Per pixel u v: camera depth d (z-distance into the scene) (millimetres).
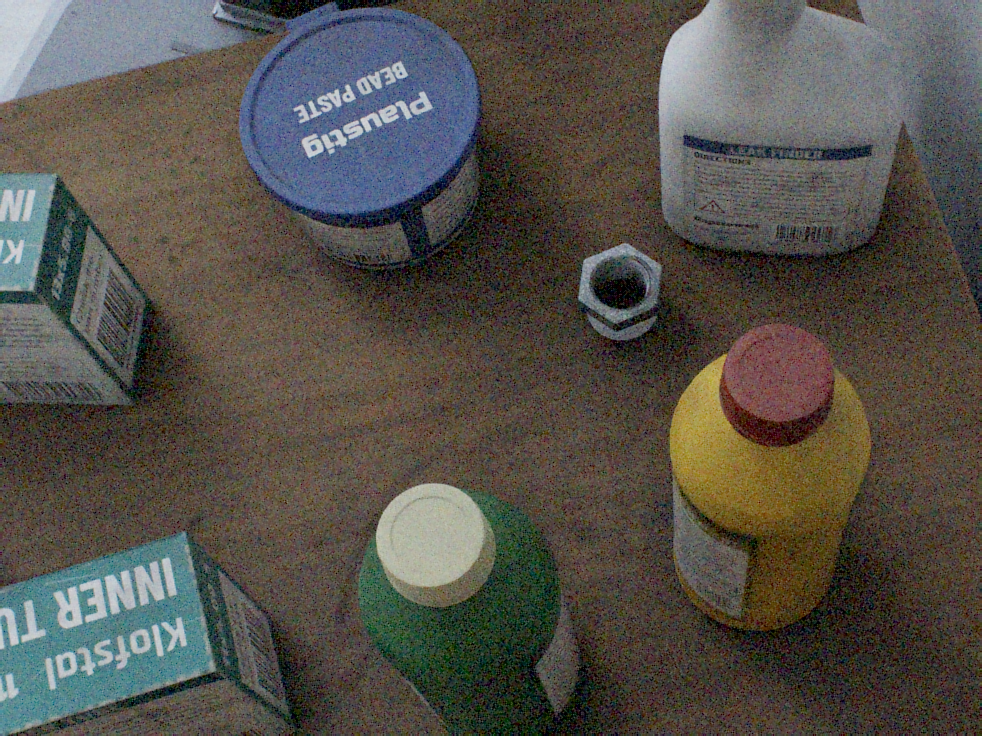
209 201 767
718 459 504
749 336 478
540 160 754
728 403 478
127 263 759
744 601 602
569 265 729
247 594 641
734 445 499
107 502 709
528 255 734
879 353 693
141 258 759
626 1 785
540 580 503
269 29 1524
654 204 737
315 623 674
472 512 466
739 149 632
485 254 737
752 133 620
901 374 688
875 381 688
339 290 739
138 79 802
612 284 716
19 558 703
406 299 732
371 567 508
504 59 780
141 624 552
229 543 694
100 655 549
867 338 696
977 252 844
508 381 709
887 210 721
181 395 726
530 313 722
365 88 696
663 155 667
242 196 766
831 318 702
